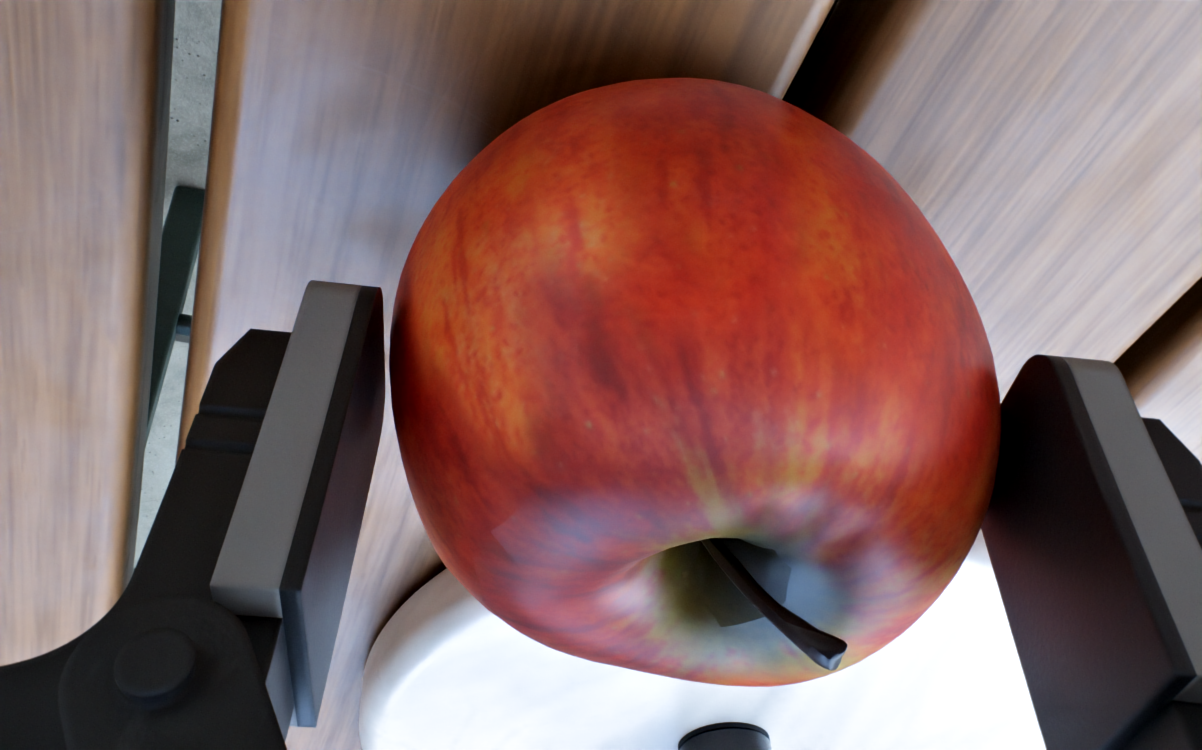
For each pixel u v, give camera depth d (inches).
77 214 5.58
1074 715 4.03
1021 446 4.60
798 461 3.77
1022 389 4.64
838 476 3.84
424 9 4.88
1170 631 3.59
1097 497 4.00
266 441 3.68
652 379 3.67
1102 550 3.94
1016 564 4.55
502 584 4.25
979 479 4.26
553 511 3.85
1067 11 5.14
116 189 5.49
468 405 3.90
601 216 3.86
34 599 8.02
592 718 8.82
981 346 4.42
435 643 7.84
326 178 5.50
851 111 5.46
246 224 5.68
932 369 4.02
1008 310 6.55
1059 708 4.14
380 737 8.78
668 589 4.51
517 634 7.78
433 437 4.06
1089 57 5.32
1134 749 3.78
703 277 3.72
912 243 4.20
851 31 5.45
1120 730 3.76
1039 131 5.61
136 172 5.45
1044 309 6.56
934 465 4.03
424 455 4.15
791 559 4.13
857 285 3.87
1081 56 5.32
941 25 5.13
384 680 8.26
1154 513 3.93
